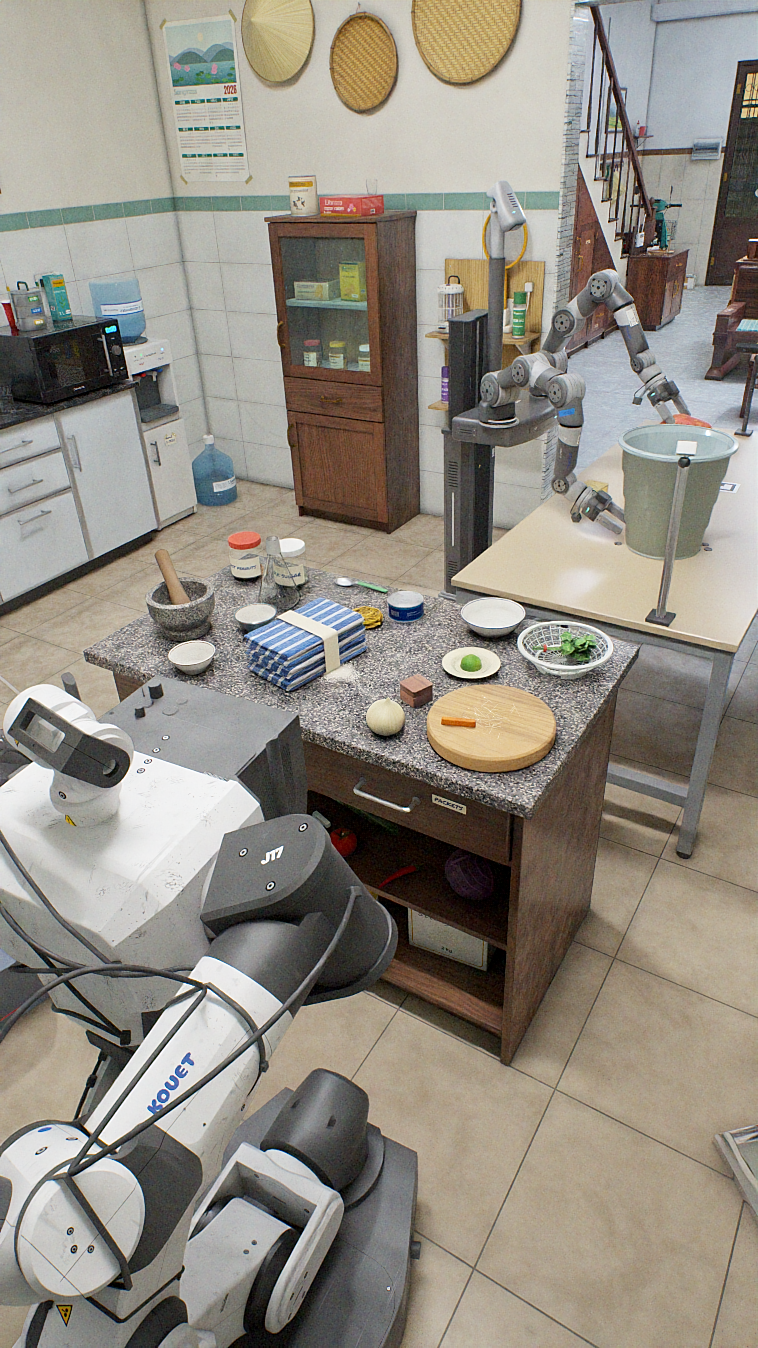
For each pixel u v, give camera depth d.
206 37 4.053
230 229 4.488
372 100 3.780
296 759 0.920
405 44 3.601
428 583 3.955
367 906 0.735
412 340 4.179
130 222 4.383
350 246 4.154
